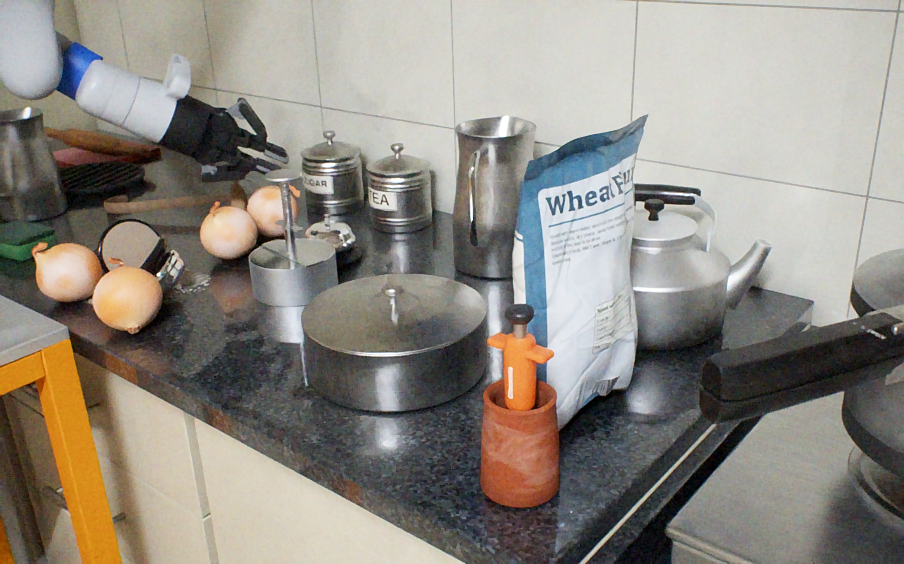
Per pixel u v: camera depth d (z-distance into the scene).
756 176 1.049
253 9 1.534
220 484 1.010
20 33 0.994
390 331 0.847
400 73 1.362
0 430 1.422
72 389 1.014
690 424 0.817
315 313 0.898
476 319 0.878
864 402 0.675
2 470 1.481
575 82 1.167
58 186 1.437
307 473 0.798
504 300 1.082
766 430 0.802
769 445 0.780
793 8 0.960
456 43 1.273
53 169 1.426
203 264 1.223
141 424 1.095
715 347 0.953
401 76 1.363
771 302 1.055
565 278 0.747
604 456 0.772
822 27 0.947
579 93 1.168
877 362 0.598
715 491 0.722
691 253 0.942
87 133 1.753
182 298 1.117
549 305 0.751
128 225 1.151
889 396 0.646
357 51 1.406
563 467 0.759
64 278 1.076
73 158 1.727
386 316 0.872
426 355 0.828
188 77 1.090
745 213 1.074
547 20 1.163
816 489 0.721
